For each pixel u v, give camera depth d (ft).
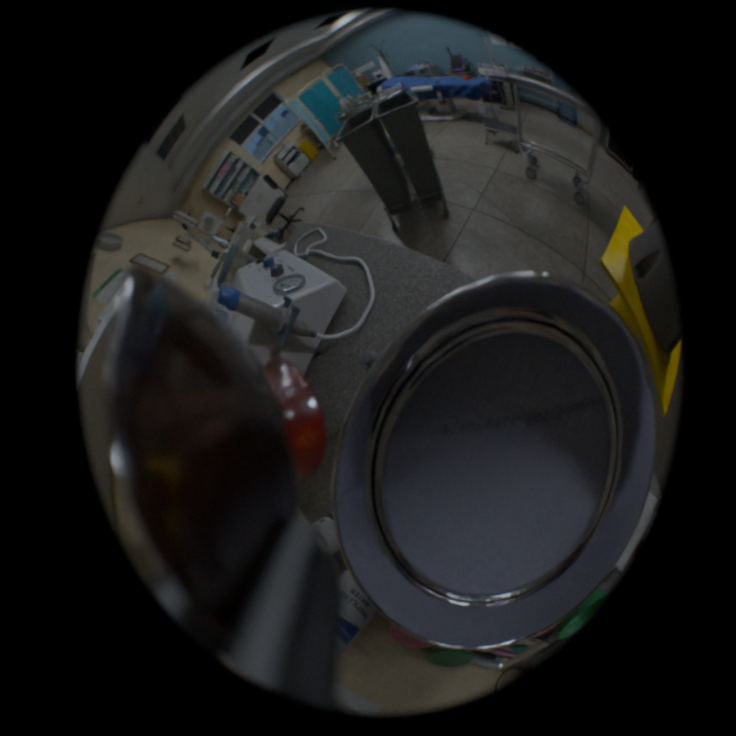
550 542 0.234
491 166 3.462
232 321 1.026
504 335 0.417
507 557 0.292
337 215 6.271
